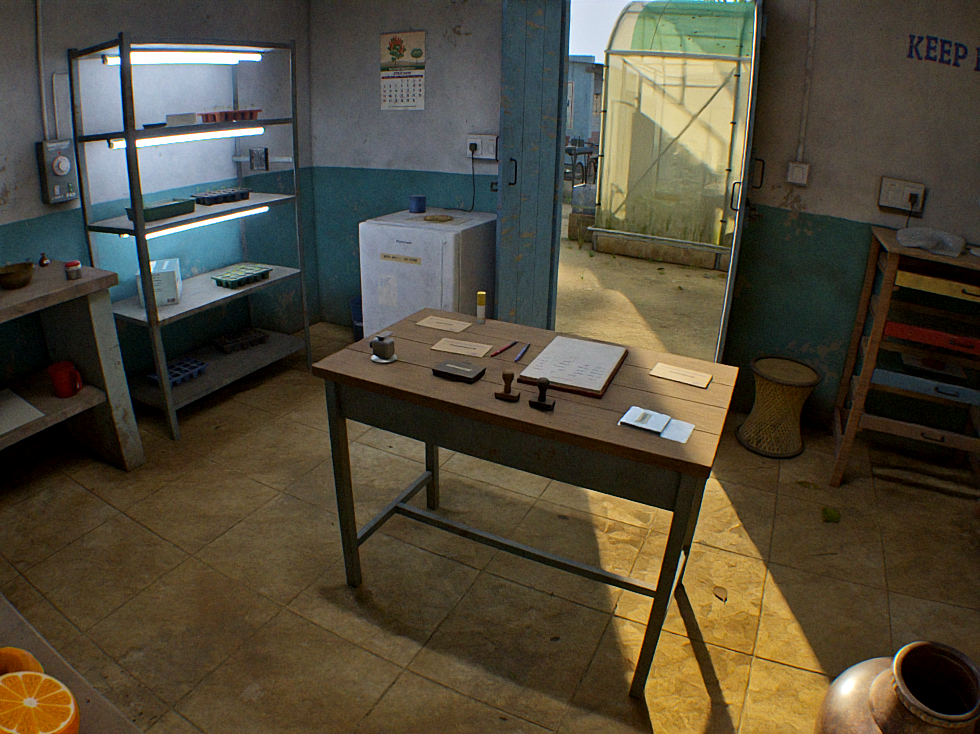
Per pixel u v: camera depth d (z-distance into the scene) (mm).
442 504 2286
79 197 2399
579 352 1627
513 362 1608
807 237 2587
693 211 5757
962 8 1900
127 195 2626
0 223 2084
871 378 2171
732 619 1726
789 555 1990
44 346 2388
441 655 1617
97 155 2428
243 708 1398
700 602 1802
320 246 3936
